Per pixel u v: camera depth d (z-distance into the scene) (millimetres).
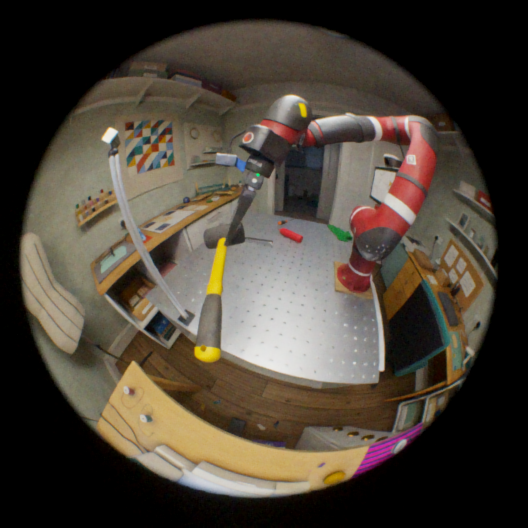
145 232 798
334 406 536
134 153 618
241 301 573
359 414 392
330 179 2485
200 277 682
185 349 967
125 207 202
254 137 181
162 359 842
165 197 1142
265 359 382
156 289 613
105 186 513
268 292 609
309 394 671
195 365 864
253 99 1068
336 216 1683
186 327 463
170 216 976
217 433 161
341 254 818
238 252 846
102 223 589
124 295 746
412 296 449
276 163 237
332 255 811
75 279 380
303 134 215
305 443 255
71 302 218
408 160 137
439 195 523
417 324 344
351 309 506
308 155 4096
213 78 598
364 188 1287
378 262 1809
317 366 345
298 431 415
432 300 288
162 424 132
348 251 844
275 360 378
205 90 619
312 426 403
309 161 4252
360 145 987
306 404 605
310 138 280
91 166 310
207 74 487
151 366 755
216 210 1224
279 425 481
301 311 526
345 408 490
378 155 930
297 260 779
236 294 602
